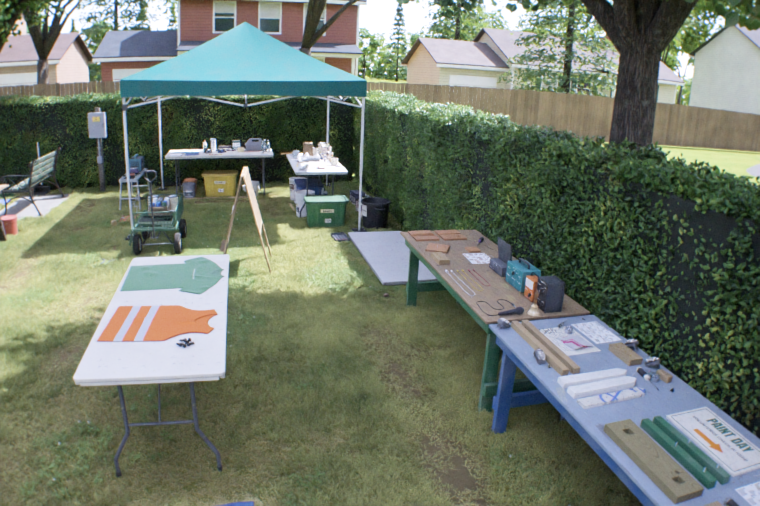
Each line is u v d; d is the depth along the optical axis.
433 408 3.721
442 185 6.206
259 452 3.175
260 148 9.697
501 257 4.233
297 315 4.971
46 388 3.583
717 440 2.180
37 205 8.466
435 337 4.703
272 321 4.843
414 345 4.602
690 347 2.740
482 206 5.353
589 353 2.990
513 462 3.126
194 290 3.600
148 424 2.804
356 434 3.362
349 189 10.170
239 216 8.135
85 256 6.145
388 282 5.806
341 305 5.214
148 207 6.911
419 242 4.857
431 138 6.618
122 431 3.236
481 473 3.091
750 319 2.354
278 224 7.814
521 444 3.318
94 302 5.056
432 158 6.440
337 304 5.156
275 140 10.316
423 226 7.115
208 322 3.172
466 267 4.285
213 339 2.976
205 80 6.601
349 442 3.290
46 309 4.793
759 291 2.261
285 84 6.851
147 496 2.730
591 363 2.880
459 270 4.214
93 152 9.554
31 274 5.605
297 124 10.357
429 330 4.812
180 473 2.935
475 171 5.480
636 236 3.179
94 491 2.720
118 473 2.844
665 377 2.683
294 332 4.653
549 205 3.994
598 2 4.034
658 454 2.070
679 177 2.895
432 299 5.479
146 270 3.899
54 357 3.995
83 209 8.337
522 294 3.797
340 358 4.249
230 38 7.571
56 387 3.599
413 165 7.301
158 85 6.471
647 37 3.844
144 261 4.091
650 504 1.943
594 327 3.314
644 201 3.060
